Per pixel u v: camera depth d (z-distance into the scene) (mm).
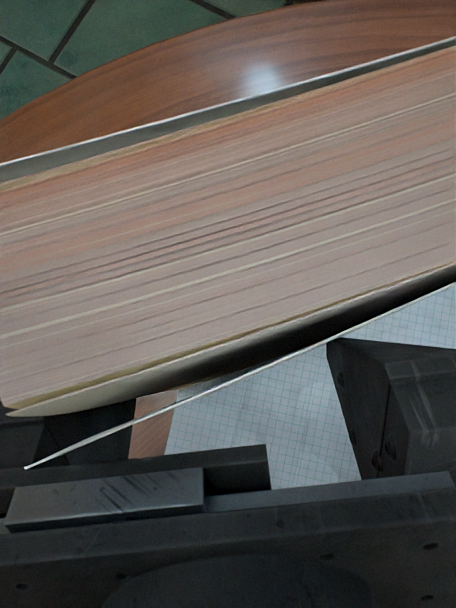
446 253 87
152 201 90
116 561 91
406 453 109
